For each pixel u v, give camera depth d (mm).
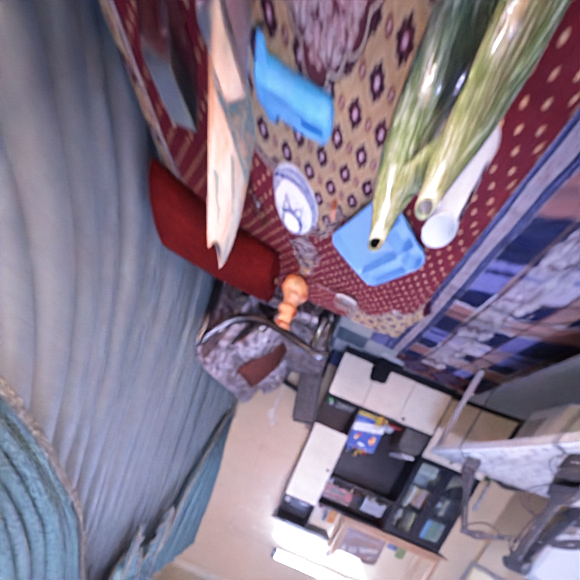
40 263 1189
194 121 1113
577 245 1647
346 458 3871
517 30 684
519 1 680
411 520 3642
